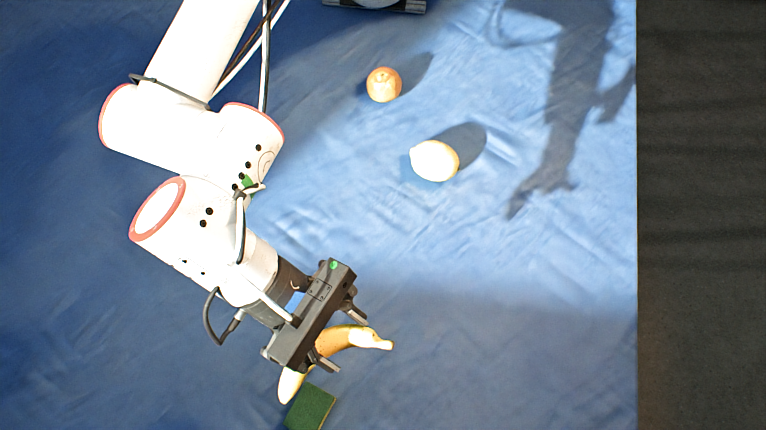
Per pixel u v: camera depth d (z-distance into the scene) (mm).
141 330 1137
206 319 680
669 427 1791
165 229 617
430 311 1134
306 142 1265
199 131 684
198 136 683
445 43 1341
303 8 1384
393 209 1208
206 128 686
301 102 1299
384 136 1265
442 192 1217
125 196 1234
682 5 2310
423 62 1325
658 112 2154
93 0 1408
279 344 671
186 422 1078
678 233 1997
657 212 2024
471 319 1127
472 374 1093
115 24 1383
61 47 1365
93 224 1214
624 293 1136
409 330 1123
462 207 1205
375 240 1186
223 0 740
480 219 1195
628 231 1178
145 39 1366
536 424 1060
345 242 1186
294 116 1287
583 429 1056
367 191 1223
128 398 1095
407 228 1193
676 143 2110
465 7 1373
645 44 2254
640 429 1791
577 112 1272
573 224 1186
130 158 1263
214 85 751
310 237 1192
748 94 2169
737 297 1918
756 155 2086
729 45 2242
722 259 1962
